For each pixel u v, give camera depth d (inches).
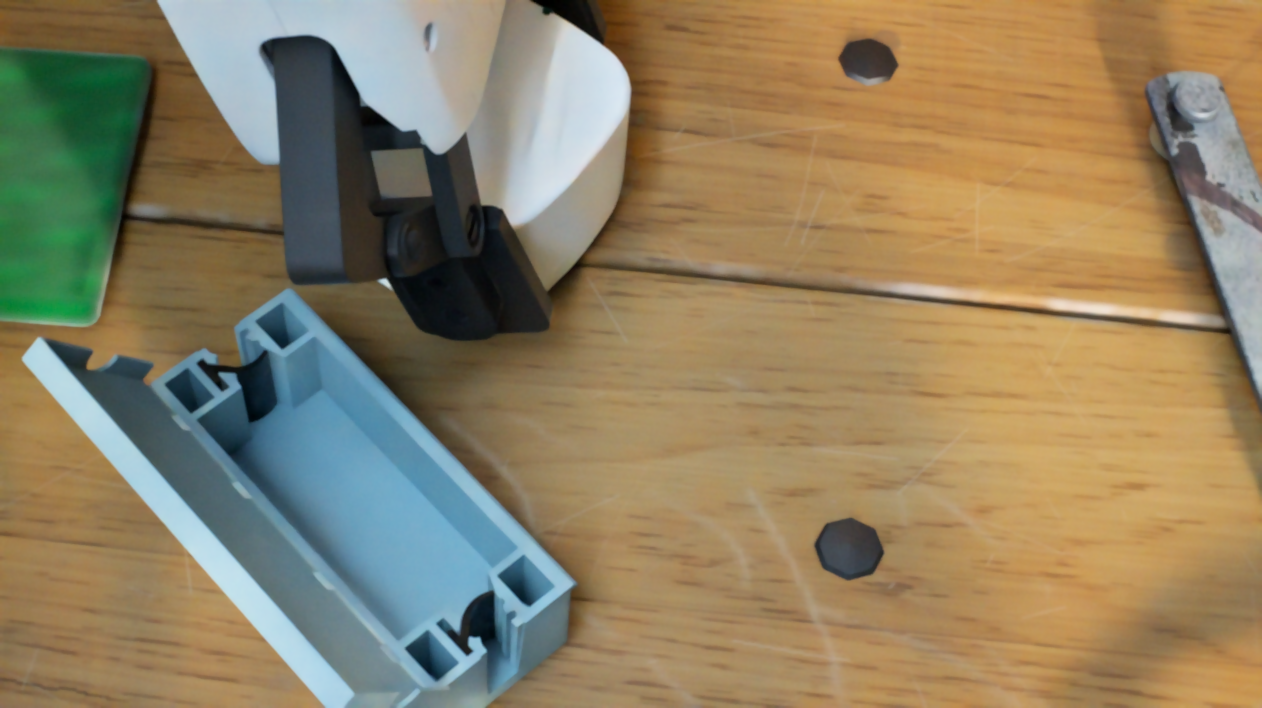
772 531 18.63
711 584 18.34
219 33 15.20
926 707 17.84
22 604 17.93
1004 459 19.10
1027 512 18.84
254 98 15.77
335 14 14.88
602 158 18.68
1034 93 21.27
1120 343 19.80
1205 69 21.55
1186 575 18.59
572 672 17.86
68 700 17.51
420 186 18.15
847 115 21.01
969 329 19.80
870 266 20.11
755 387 19.37
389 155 18.31
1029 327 19.84
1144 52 21.62
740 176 20.57
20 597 17.97
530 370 19.35
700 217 20.30
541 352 19.45
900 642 18.14
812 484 18.88
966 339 19.74
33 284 19.13
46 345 16.25
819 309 19.83
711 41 21.42
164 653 17.77
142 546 18.27
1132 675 18.07
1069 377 19.58
